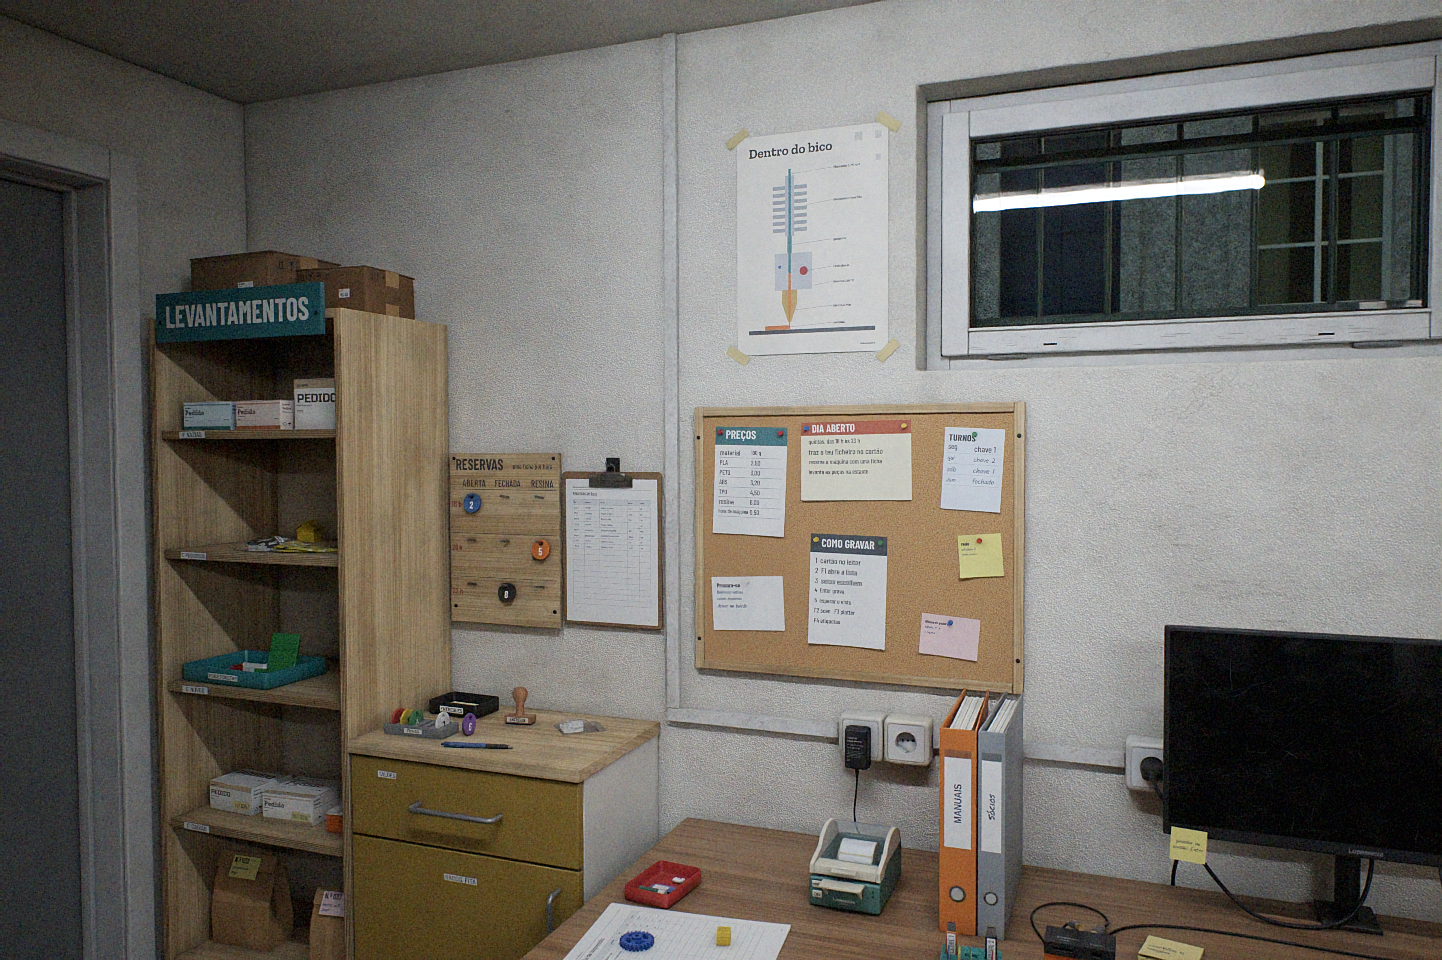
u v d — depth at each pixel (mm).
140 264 2245
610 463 2167
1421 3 1623
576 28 2052
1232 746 1589
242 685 2160
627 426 2157
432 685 2270
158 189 2284
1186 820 1609
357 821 2028
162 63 2231
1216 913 1666
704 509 2086
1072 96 1909
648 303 2130
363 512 2061
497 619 2263
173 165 2319
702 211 2079
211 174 2415
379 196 2369
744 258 2046
